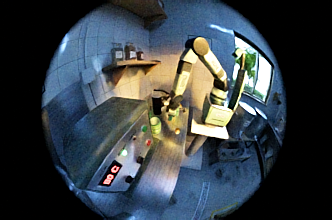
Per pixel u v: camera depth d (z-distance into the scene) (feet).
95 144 0.324
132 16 0.765
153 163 1.121
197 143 2.457
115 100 0.922
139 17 1.000
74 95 0.572
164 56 2.604
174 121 2.042
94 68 0.863
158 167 1.054
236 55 0.600
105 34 0.612
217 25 0.853
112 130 0.465
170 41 2.116
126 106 0.766
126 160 0.573
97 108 0.742
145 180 0.816
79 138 0.305
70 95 0.478
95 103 1.086
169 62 2.707
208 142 4.090
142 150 0.921
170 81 3.210
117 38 0.990
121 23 0.719
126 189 0.479
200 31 1.425
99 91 1.179
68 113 0.464
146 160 1.088
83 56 0.471
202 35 1.520
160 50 2.478
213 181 1.833
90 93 0.956
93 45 0.540
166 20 1.436
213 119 1.486
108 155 0.364
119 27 0.781
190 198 1.352
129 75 2.020
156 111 2.316
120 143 0.501
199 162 3.011
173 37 1.966
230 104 1.294
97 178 0.191
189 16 1.033
